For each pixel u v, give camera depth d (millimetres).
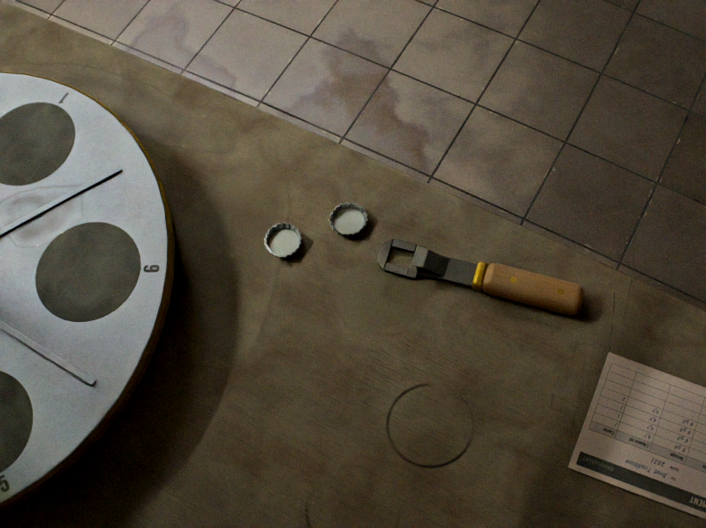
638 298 721
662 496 649
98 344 687
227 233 775
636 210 1687
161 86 851
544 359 705
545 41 1878
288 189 789
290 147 808
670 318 711
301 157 803
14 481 643
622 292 724
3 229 736
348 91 1855
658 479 654
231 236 773
